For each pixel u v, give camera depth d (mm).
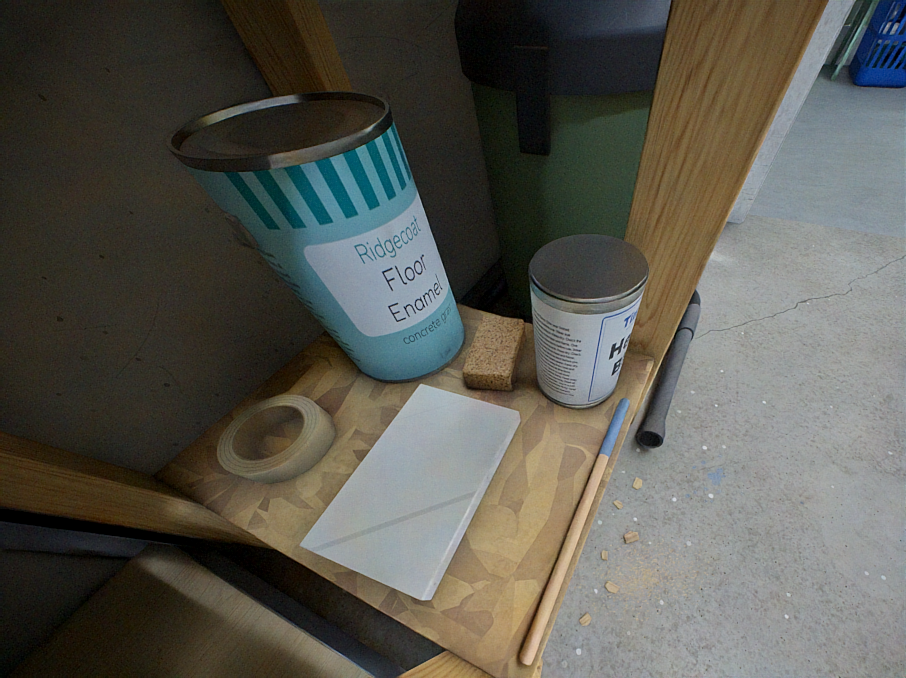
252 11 229
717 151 190
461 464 265
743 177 195
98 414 264
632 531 398
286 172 173
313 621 299
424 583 217
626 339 251
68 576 282
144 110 231
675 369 488
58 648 271
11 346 217
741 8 147
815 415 480
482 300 607
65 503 208
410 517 242
